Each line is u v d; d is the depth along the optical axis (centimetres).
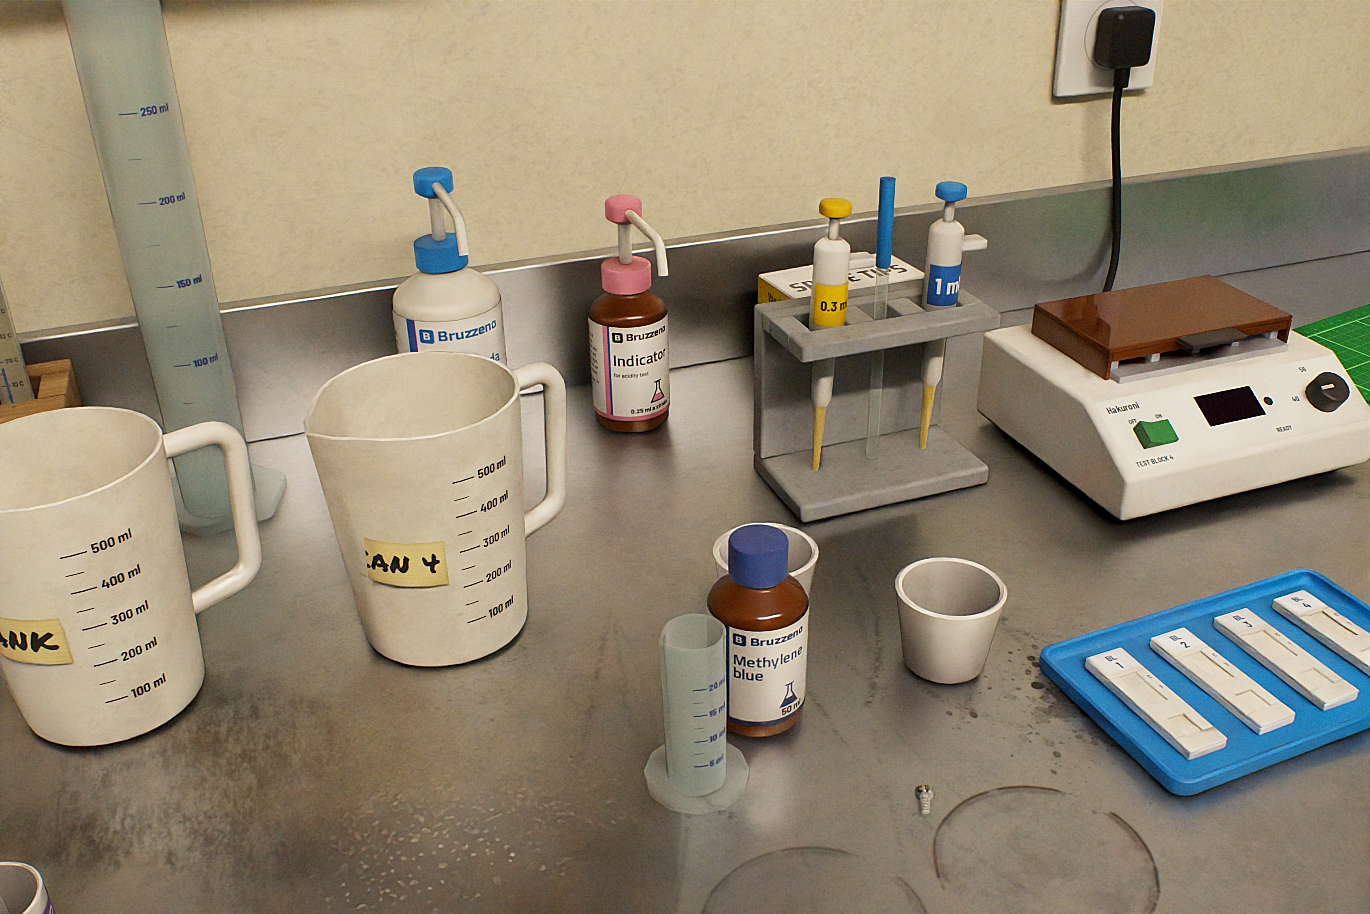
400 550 56.0
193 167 73.4
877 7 84.1
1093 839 49.8
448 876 48.7
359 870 49.0
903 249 91.2
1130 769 53.2
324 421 57.8
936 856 49.2
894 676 58.9
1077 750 54.3
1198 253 101.3
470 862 49.3
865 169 89.2
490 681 59.1
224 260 76.4
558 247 83.7
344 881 48.5
